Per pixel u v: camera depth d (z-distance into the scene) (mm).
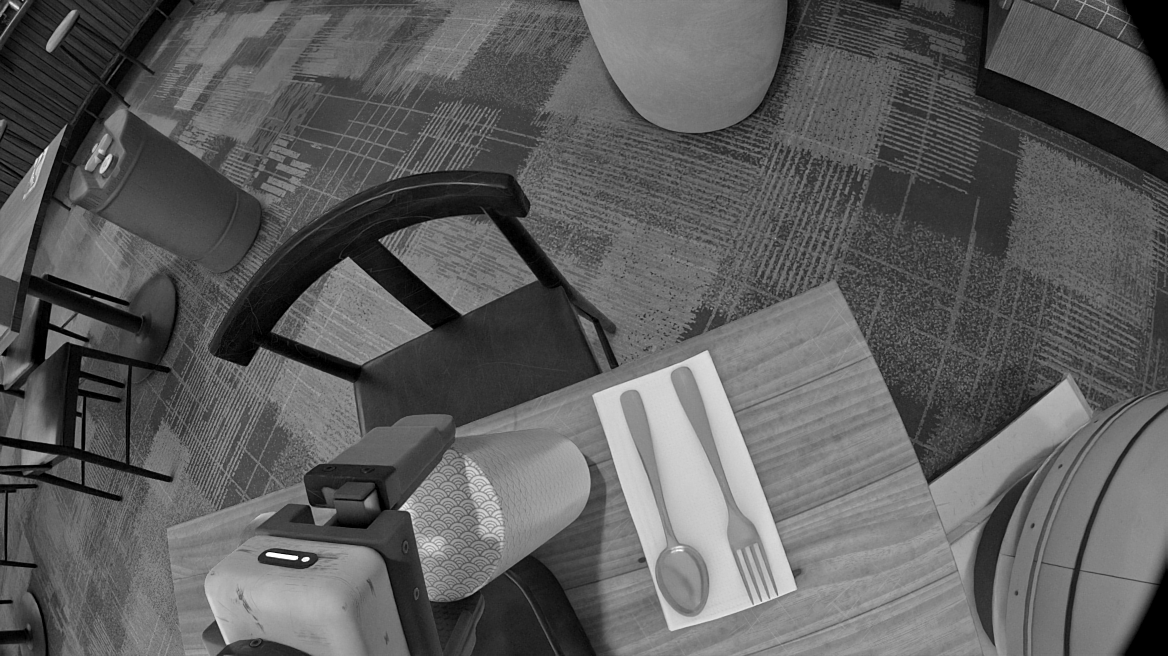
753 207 1227
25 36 2338
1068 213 952
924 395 978
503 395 773
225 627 113
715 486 390
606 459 426
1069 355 877
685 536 384
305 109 1945
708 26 932
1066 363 876
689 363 425
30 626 1687
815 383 392
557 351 768
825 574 346
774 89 1306
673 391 422
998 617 484
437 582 222
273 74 2155
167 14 3255
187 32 2896
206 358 1690
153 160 1317
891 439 359
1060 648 350
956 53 1163
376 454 179
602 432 434
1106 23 666
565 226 1371
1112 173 925
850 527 350
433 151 1610
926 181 1102
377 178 1655
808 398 390
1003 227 1007
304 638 109
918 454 948
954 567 313
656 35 977
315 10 2242
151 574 1502
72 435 1260
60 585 1697
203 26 2802
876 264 1092
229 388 1603
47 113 2740
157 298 1886
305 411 1463
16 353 1508
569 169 1424
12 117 2500
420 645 146
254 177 1917
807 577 349
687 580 372
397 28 1922
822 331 401
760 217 1214
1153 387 773
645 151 1367
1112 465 383
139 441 1712
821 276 1126
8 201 1385
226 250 1688
